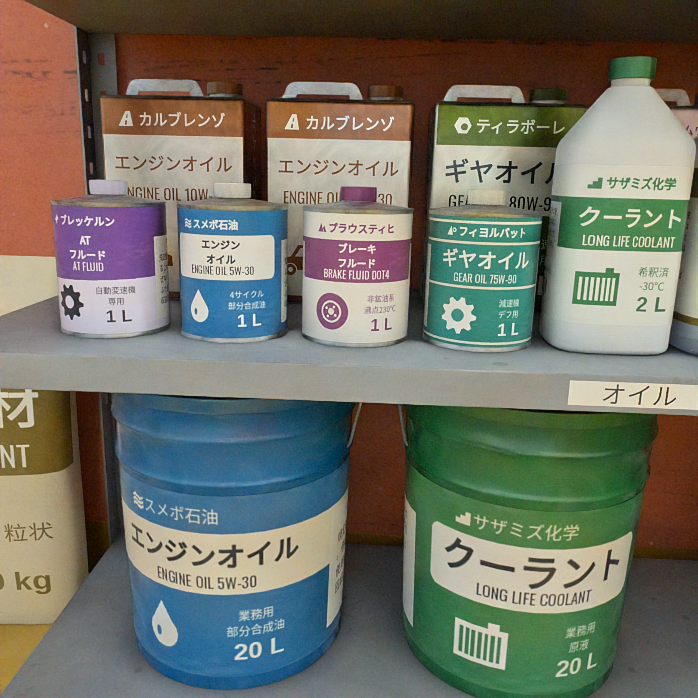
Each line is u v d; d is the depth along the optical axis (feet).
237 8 2.590
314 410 2.443
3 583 3.345
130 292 2.160
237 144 2.664
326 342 2.150
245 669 2.592
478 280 2.062
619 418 2.261
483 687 2.580
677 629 3.041
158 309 2.254
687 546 3.645
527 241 2.063
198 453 2.344
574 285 2.079
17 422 3.156
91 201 2.076
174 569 2.502
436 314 2.169
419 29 2.873
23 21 3.169
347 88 2.759
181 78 3.195
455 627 2.583
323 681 2.674
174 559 2.490
